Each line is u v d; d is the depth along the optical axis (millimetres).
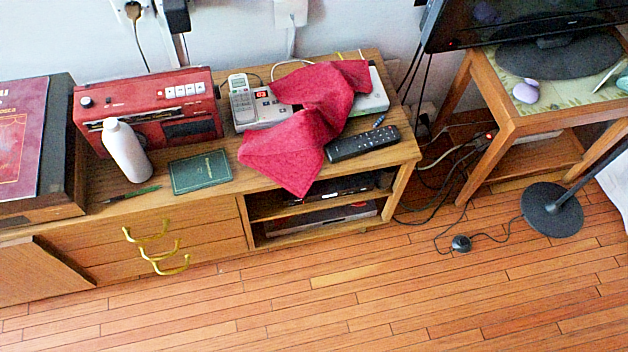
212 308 1450
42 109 986
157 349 1384
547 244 1589
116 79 973
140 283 1483
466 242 1555
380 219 1458
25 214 935
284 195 1221
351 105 1104
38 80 1026
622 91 1266
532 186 1683
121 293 1465
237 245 1335
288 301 1468
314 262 1535
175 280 1491
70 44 1061
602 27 1293
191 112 997
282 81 1160
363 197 1274
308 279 1505
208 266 1518
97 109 945
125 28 1059
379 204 1484
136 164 979
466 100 1676
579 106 1234
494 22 1163
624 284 1525
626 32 1535
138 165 986
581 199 1681
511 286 1511
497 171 1537
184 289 1478
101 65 1137
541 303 1485
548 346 1419
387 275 1519
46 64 1095
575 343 1425
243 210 1147
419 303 1475
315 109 1030
